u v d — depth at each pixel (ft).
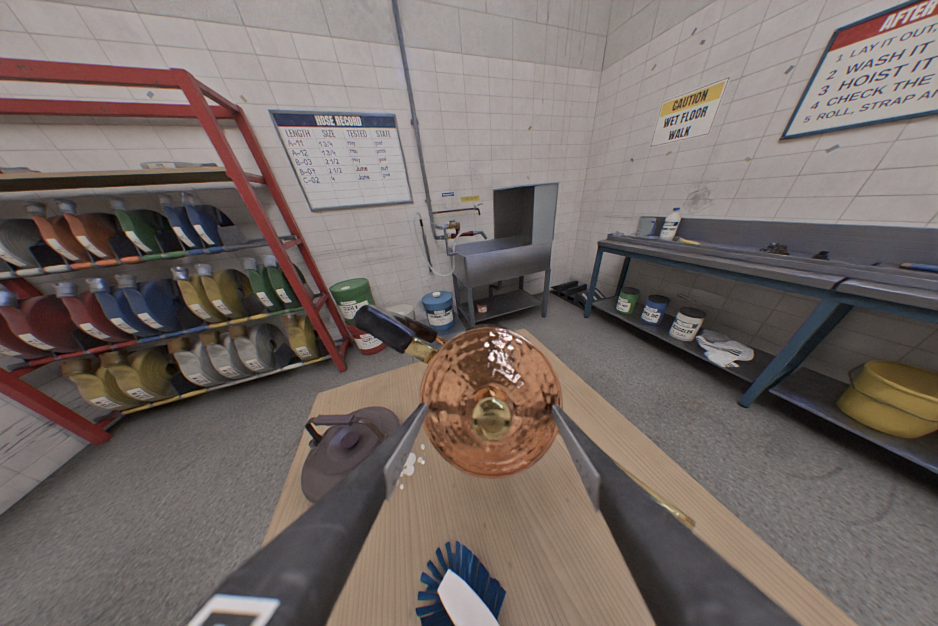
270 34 3.971
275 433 4.398
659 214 5.933
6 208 3.733
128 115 3.667
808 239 3.850
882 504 2.793
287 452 4.027
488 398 0.330
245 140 4.246
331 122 4.739
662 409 4.192
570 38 5.764
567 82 6.201
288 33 4.041
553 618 0.816
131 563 2.863
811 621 0.770
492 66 5.398
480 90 5.519
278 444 4.182
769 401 4.163
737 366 4.258
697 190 5.100
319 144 4.819
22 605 2.612
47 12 3.169
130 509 3.413
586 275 8.839
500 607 0.787
